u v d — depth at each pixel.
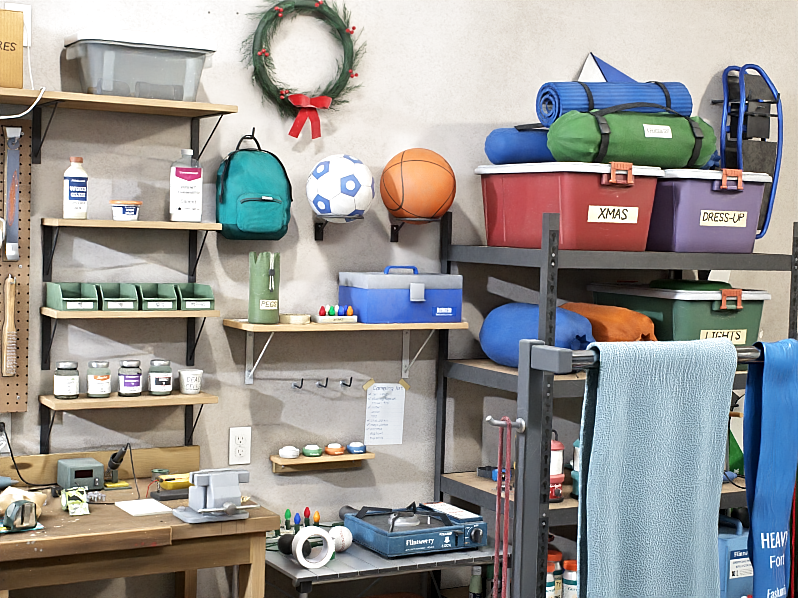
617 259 3.925
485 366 4.184
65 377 3.640
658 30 4.738
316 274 4.134
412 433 4.340
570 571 3.985
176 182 3.769
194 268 3.910
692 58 4.822
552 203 3.963
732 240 4.230
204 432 3.983
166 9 3.846
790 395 1.811
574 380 3.875
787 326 5.137
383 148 4.222
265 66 3.953
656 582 1.706
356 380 4.226
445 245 4.299
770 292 5.082
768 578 1.803
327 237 4.145
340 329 3.918
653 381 1.689
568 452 4.657
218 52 3.932
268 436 4.087
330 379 4.180
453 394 4.408
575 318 4.005
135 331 3.859
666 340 4.217
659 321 4.240
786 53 5.046
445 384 4.357
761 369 1.826
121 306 3.650
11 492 3.295
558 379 3.884
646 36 4.713
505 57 4.427
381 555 3.769
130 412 3.867
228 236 3.869
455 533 3.796
